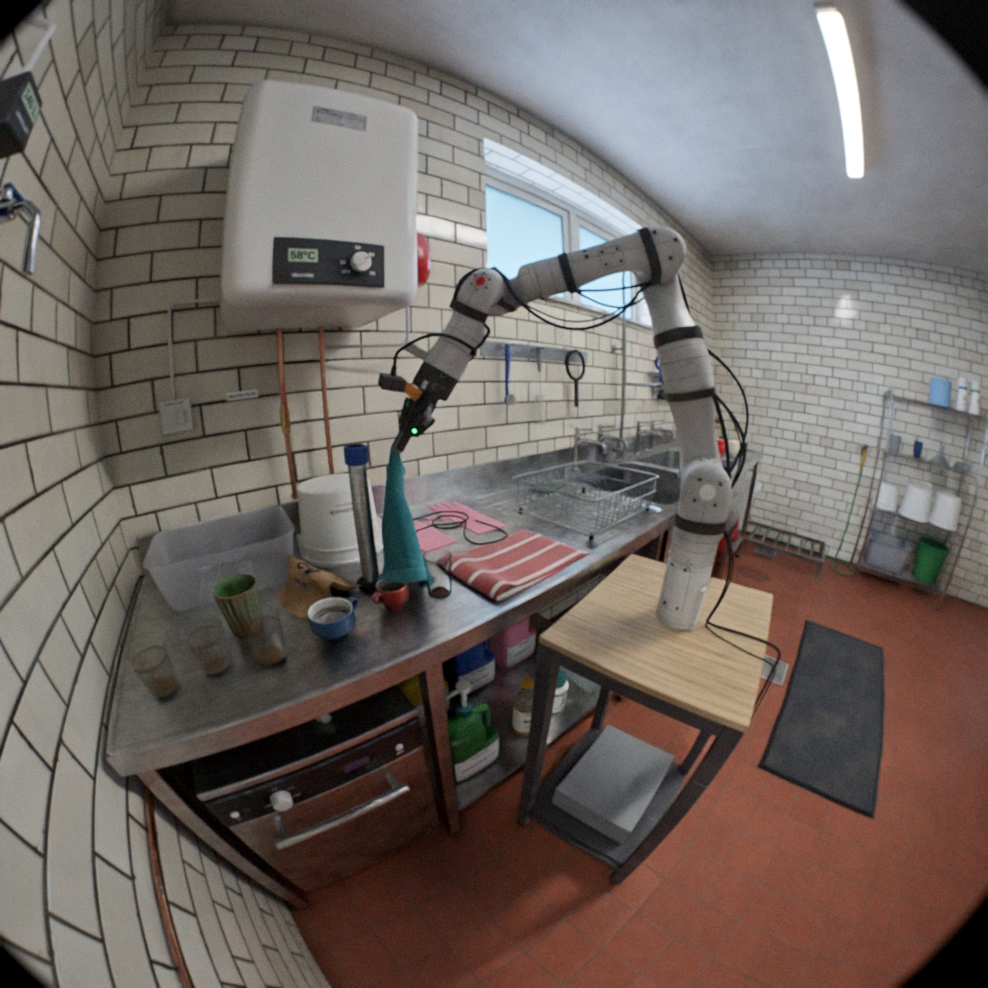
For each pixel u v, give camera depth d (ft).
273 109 1.372
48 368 1.141
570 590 2.644
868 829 1.407
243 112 1.307
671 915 1.619
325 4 1.340
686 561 1.947
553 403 5.377
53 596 1.011
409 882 2.275
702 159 4.118
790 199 4.302
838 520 7.420
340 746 1.785
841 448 7.086
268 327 2.629
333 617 2.011
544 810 2.740
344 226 1.992
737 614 2.105
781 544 8.828
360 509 2.290
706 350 1.695
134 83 0.954
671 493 5.677
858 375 6.237
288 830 1.627
